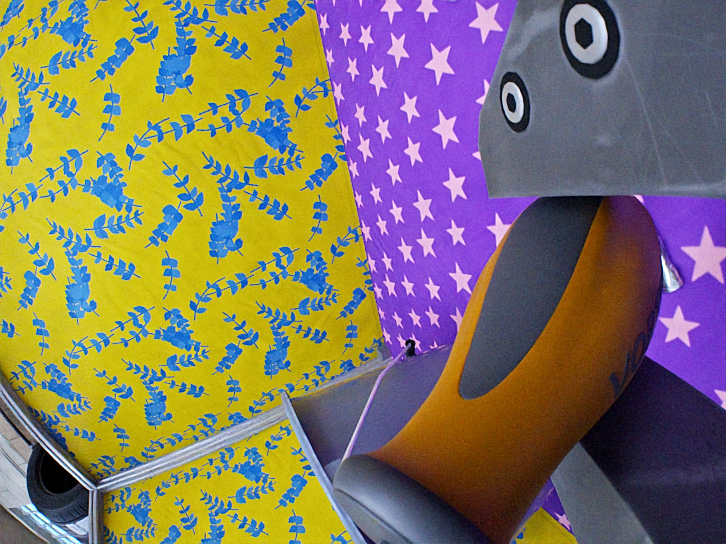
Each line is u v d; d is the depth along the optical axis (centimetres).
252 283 60.9
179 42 39.3
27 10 19.3
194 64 42.0
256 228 57.6
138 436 58.1
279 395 73.1
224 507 53.3
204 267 55.1
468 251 40.4
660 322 20.3
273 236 59.8
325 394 30.9
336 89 53.2
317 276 67.3
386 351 80.9
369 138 50.6
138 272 49.2
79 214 40.8
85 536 74.8
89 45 31.5
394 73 38.1
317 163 58.8
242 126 49.9
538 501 24.6
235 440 67.8
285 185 57.4
